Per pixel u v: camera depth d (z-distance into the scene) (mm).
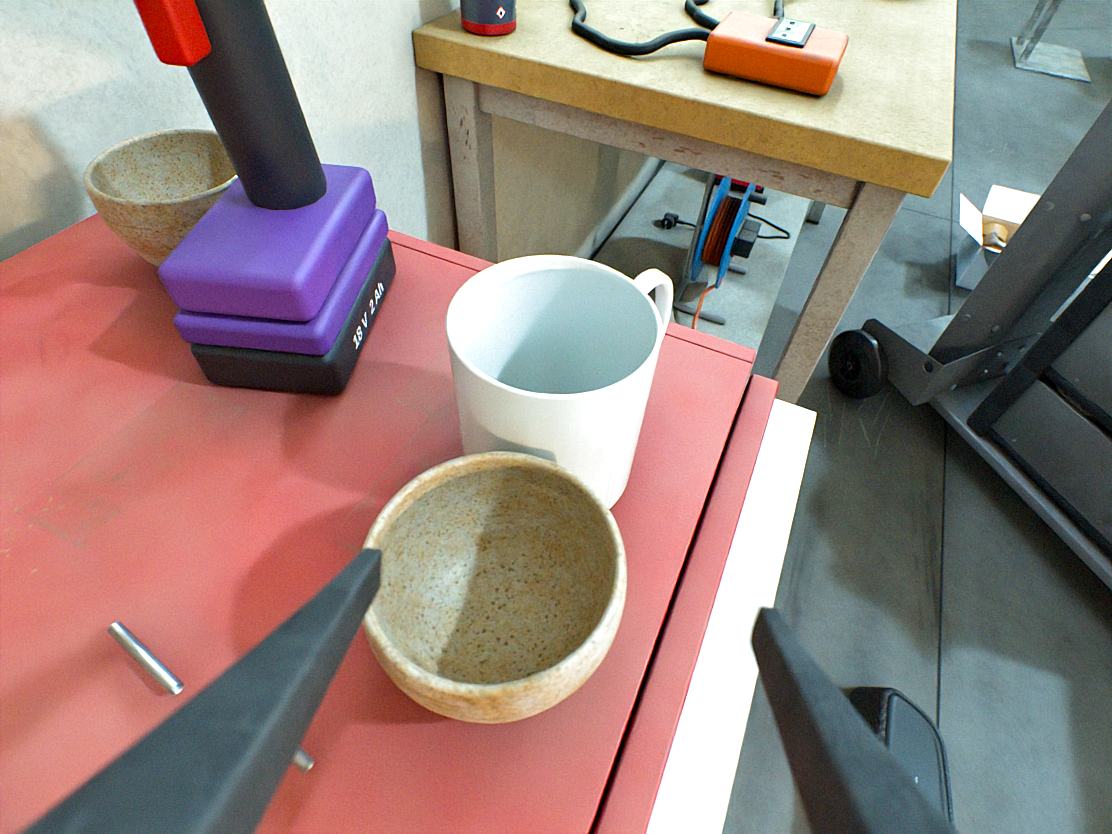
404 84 705
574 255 1529
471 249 918
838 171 600
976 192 2421
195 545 256
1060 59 3570
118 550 253
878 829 82
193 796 71
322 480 282
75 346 327
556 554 242
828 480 1421
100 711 213
